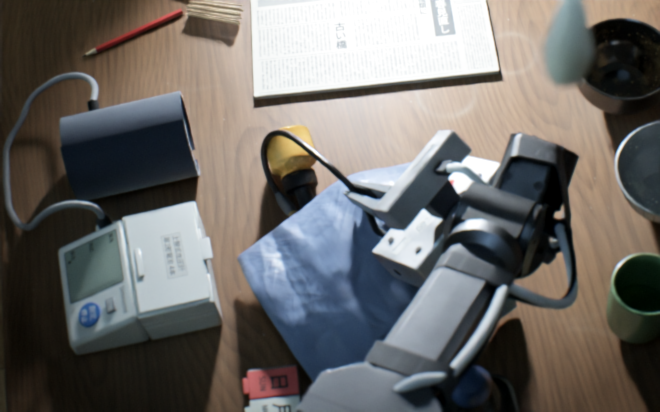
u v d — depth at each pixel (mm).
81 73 1319
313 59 1356
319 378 677
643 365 1096
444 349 713
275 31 1386
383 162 1269
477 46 1350
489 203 849
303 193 1225
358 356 1073
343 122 1306
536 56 1343
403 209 945
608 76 1299
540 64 1336
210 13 1399
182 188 1266
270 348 1140
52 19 1433
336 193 1180
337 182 1195
